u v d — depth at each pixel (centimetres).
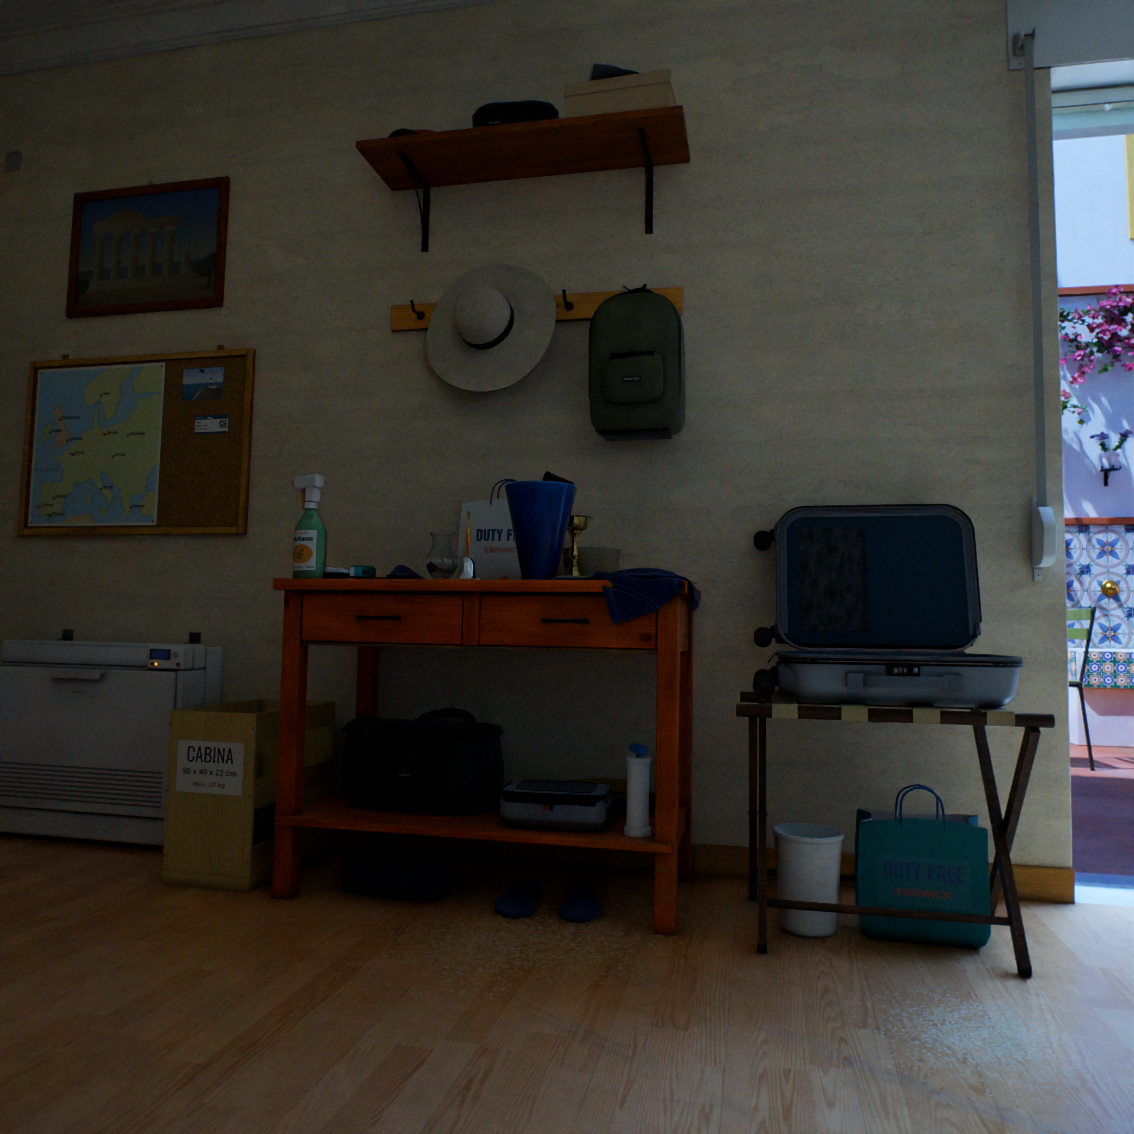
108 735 258.6
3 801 264.8
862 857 192.2
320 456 274.0
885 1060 136.3
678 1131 116.0
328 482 272.7
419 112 276.0
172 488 283.0
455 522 262.8
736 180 252.5
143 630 282.8
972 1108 122.6
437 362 260.4
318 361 276.8
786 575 228.4
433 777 217.3
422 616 209.8
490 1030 144.6
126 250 294.9
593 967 172.6
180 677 255.4
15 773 264.5
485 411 263.5
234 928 190.4
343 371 274.6
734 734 240.6
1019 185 235.7
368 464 270.3
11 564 295.8
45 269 302.4
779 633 225.0
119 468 287.8
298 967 169.5
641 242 257.2
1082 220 773.6
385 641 211.3
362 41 282.5
